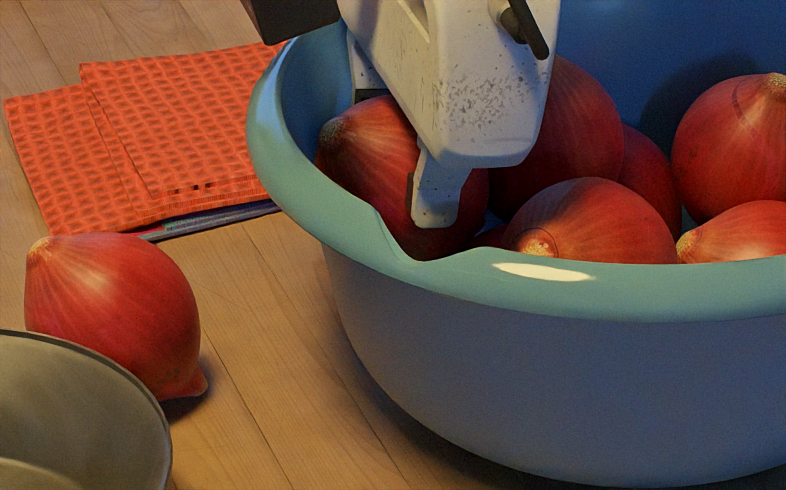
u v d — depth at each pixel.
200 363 0.979
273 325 1.004
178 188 1.077
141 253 0.919
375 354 0.888
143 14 1.301
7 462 0.915
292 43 0.941
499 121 0.805
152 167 1.096
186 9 1.306
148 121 1.139
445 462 0.910
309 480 0.902
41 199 1.097
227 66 1.192
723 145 0.957
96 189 1.097
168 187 1.078
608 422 0.832
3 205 1.107
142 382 0.876
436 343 0.845
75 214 1.080
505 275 0.782
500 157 0.812
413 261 0.805
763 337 0.809
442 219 0.876
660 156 1.002
